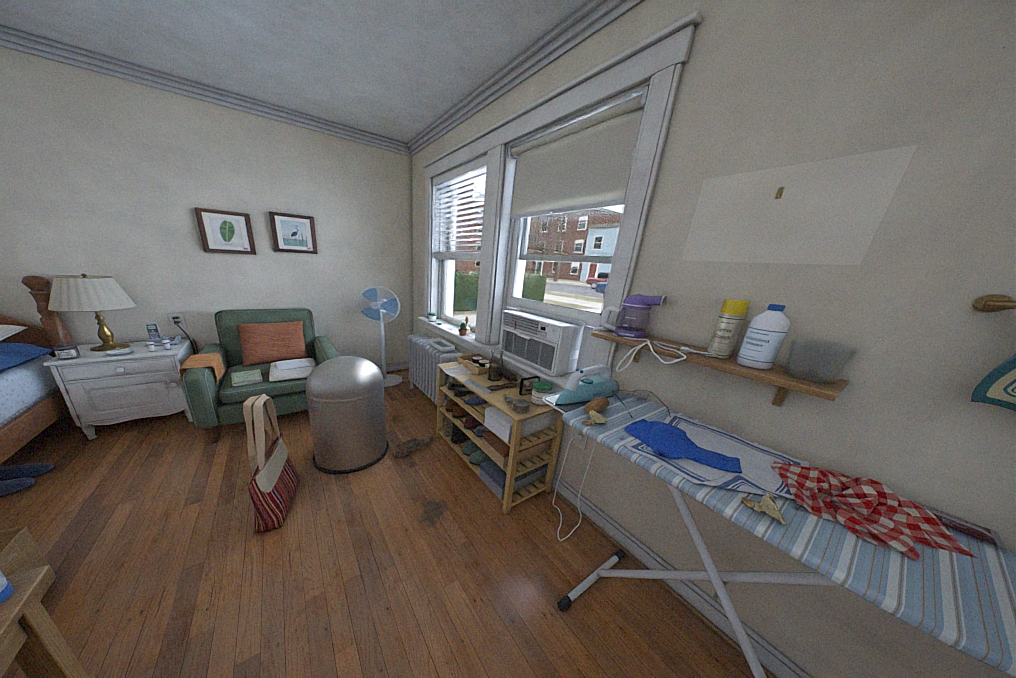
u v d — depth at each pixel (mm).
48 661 592
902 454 662
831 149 689
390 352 3037
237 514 1327
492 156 1649
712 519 994
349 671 851
